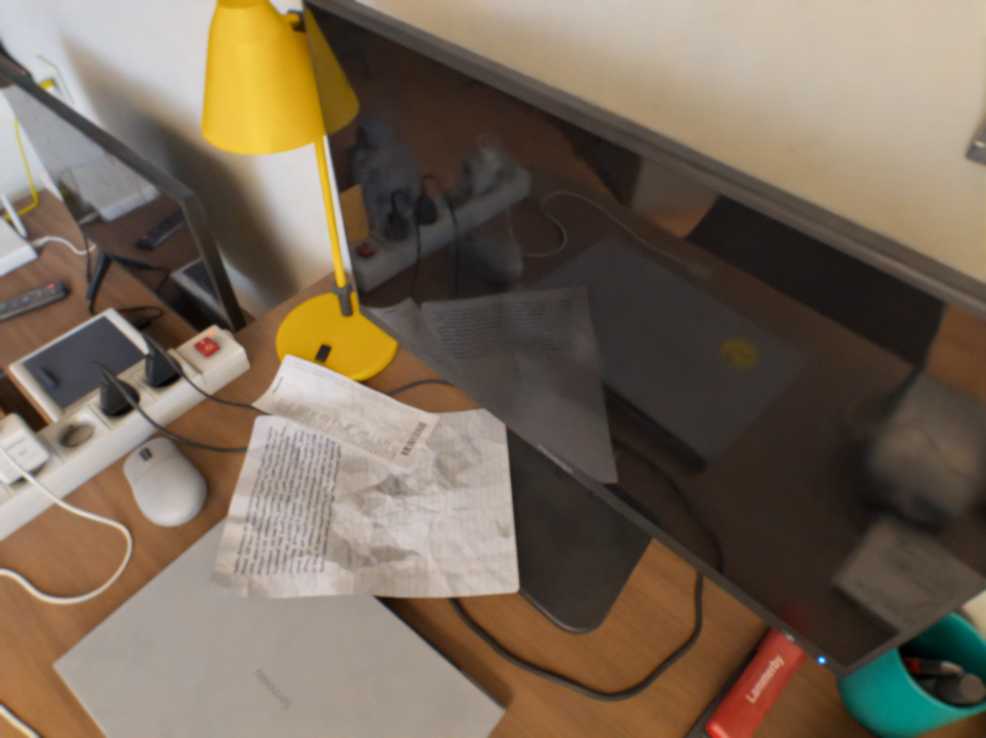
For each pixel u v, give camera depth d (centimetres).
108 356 104.9
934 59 32.0
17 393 165.0
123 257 109.4
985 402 27.3
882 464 32.8
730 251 32.0
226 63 47.9
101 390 65.8
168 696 51.9
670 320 37.5
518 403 55.5
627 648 57.3
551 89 35.2
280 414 72.2
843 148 37.4
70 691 53.7
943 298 26.1
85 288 122.2
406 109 43.3
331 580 58.4
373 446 70.2
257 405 72.9
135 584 59.8
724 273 33.0
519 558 61.2
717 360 36.7
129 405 68.6
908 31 32.0
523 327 48.4
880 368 29.9
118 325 109.4
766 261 30.9
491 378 56.3
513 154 38.7
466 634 57.8
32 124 98.5
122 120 114.8
